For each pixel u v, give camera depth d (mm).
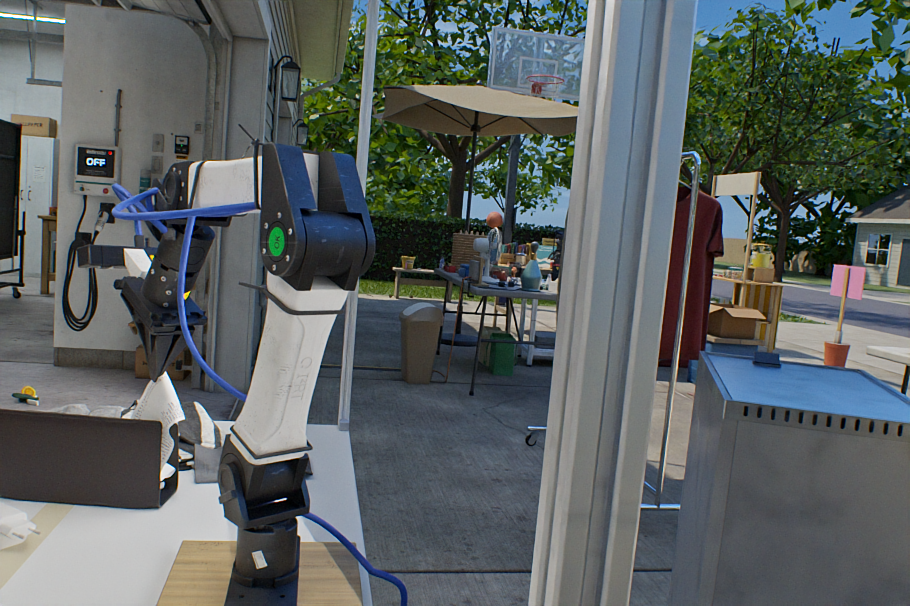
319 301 707
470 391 5060
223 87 4347
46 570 797
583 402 174
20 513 848
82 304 4833
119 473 967
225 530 940
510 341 5067
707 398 1531
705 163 17806
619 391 180
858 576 1234
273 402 732
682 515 1776
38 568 799
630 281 178
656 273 174
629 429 177
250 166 754
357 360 5944
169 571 822
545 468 192
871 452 1213
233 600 730
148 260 976
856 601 1237
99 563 824
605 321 173
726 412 1264
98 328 4869
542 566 192
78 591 761
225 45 4321
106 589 770
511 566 2550
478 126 7027
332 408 4420
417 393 4991
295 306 693
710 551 1289
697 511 1474
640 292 174
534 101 6624
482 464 3622
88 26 4640
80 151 4630
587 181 181
